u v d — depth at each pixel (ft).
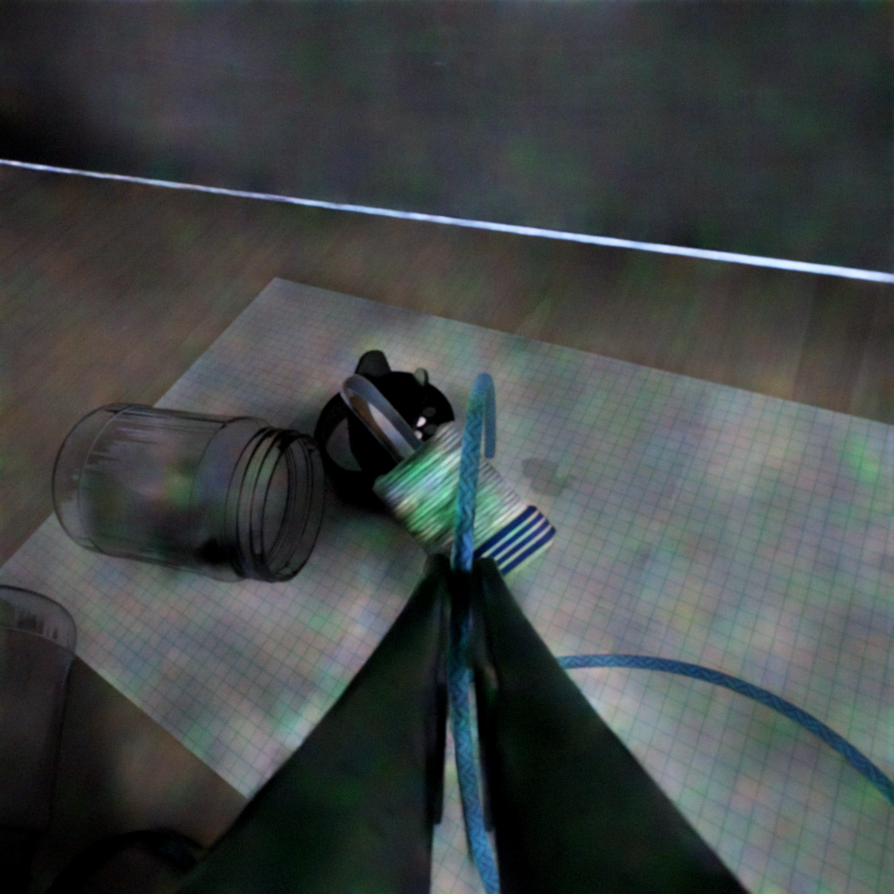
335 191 1.145
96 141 1.429
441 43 0.828
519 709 0.181
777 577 0.574
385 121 0.969
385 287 0.984
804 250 0.785
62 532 0.821
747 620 0.557
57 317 1.164
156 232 1.280
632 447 0.696
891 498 0.594
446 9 0.791
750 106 0.697
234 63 1.040
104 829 0.577
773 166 0.731
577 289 0.877
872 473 0.613
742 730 0.507
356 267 1.036
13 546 0.828
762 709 0.513
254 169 1.216
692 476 0.657
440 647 0.233
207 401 0.915
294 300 1.019
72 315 1.156
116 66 1.199
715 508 0.629
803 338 0.734
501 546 0.477
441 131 0.930
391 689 0.190
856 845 0.447
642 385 0.746
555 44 0.755
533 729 0.168
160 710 0.636
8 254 1.380
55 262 1.303
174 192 1.375
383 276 1.003
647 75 0.728
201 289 1.107
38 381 1.050
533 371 0.800
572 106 0.800
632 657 0.549
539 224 0.965
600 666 0.555
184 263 1.176
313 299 1.008
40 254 1.343
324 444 0.784
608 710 0.539
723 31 0.658
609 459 0.693
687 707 0.526
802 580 0.567
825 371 0.699
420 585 0.310
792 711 0.496
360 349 0.906
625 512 0.649
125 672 0.672
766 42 0.646
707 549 0.605
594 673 0.560
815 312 0.753
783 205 0.758
